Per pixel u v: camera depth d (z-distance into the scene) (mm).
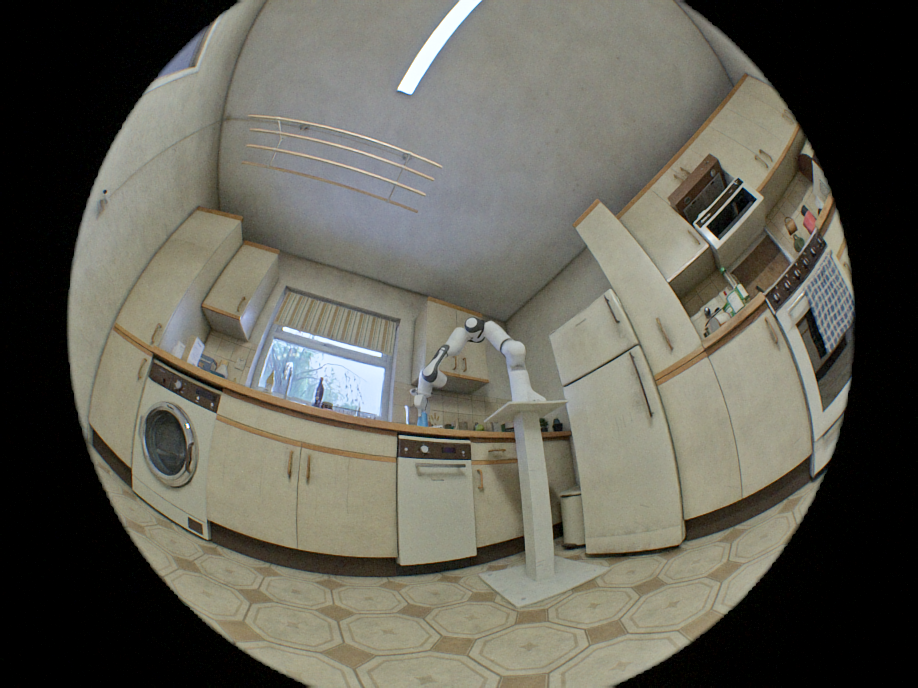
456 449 1312
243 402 848
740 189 562
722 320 660
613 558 637
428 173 1624
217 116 658
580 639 159
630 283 1162
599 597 353
